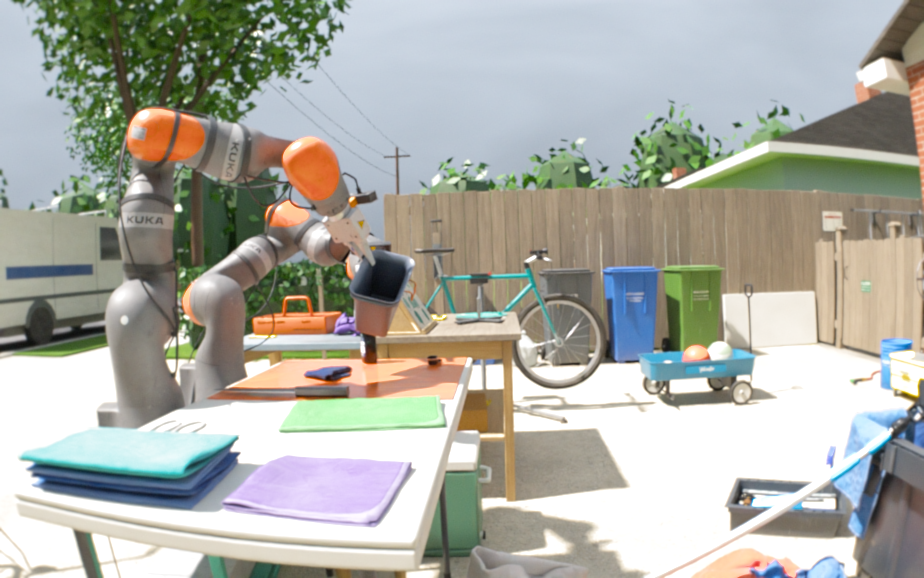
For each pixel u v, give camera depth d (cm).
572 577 153.5
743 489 218.0
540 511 235.3
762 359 547.7
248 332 719.4
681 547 191.9
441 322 294.2
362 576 65.9
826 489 198.8
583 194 628.1
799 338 618.3
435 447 92.4
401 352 245.4
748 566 163.9
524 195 630.3
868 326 511.9
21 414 365.7
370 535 60.7
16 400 410.7
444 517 178.4
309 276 709.3
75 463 62.4
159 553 185.5
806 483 203.9
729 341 621.7
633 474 271.0
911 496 121.3
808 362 512.7
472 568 154.1
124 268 121.9
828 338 596.9
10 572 148.8
